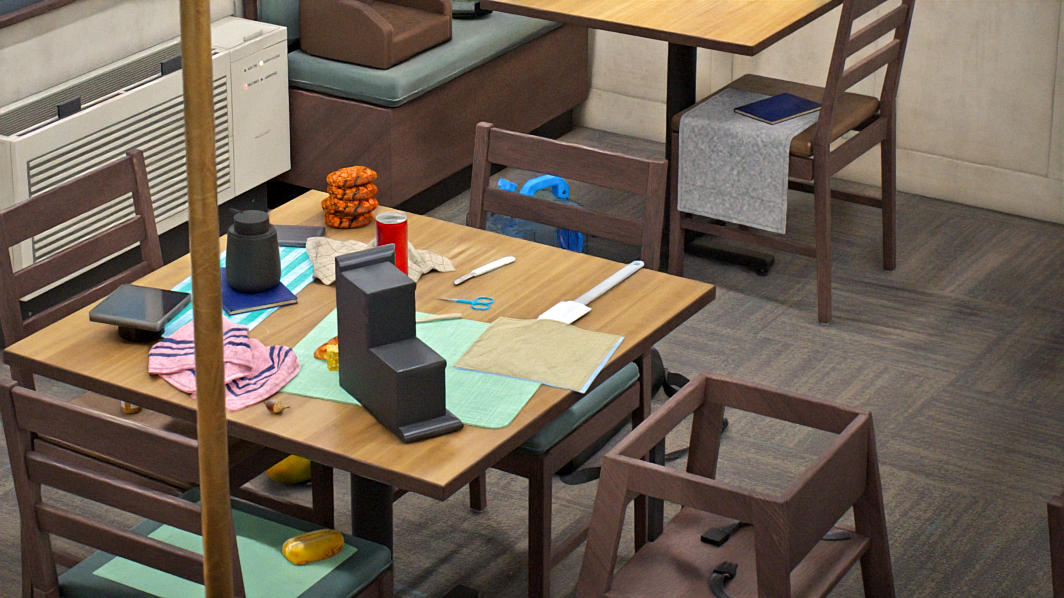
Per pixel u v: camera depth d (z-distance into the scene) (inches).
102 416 141.56
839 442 147.85
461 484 143.05
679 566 151.39
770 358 225.85
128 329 160.95
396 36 251.33
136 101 234.26
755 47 221.92
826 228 229.74
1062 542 129.57
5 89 229.66
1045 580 186.71
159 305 161.38
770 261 243.80
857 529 155.00
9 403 145.65
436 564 190.46
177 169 241.34
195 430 172.83
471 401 151.60
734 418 214.07
